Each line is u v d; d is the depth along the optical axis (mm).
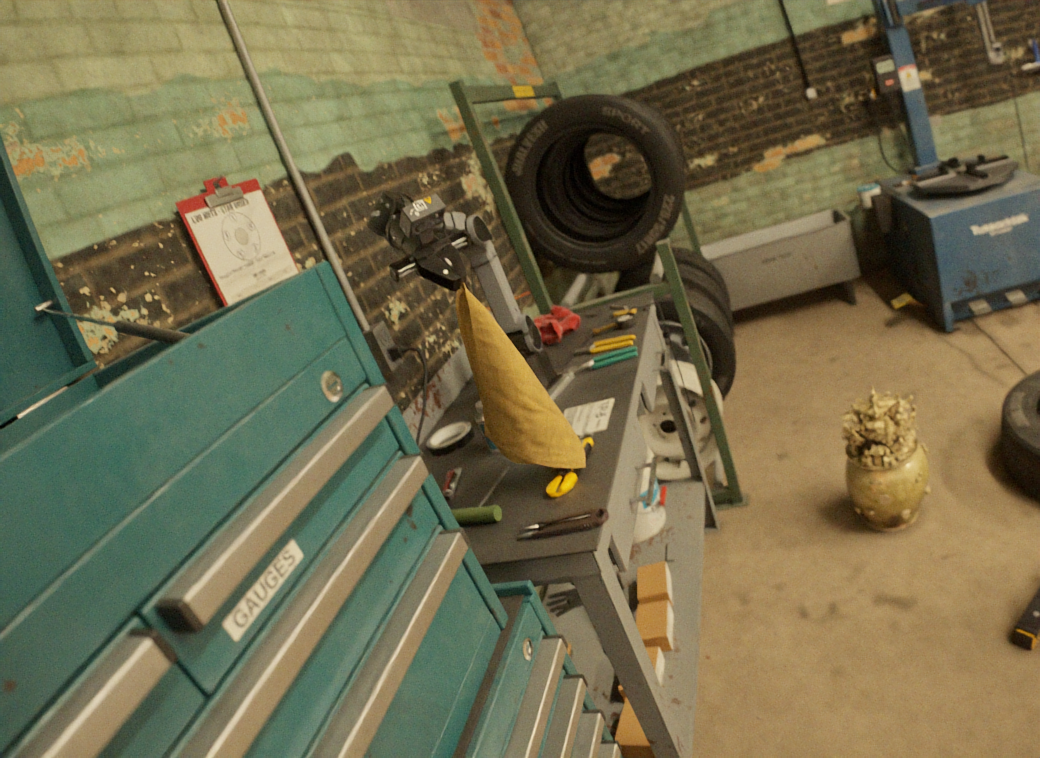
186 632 313
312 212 1278
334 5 1575
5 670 223
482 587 659
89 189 795
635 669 975
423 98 1981
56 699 243
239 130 1135
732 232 3774
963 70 2955
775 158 3510
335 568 435
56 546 268
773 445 2442
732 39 3272
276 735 362
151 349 637
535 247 2352
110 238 820
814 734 1264
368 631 479
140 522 321
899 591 1525
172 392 366
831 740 1229
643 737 1176
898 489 1631
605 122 2084
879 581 1592
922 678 1255
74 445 293
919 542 1645
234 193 1058
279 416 453
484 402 1044
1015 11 2706
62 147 755
